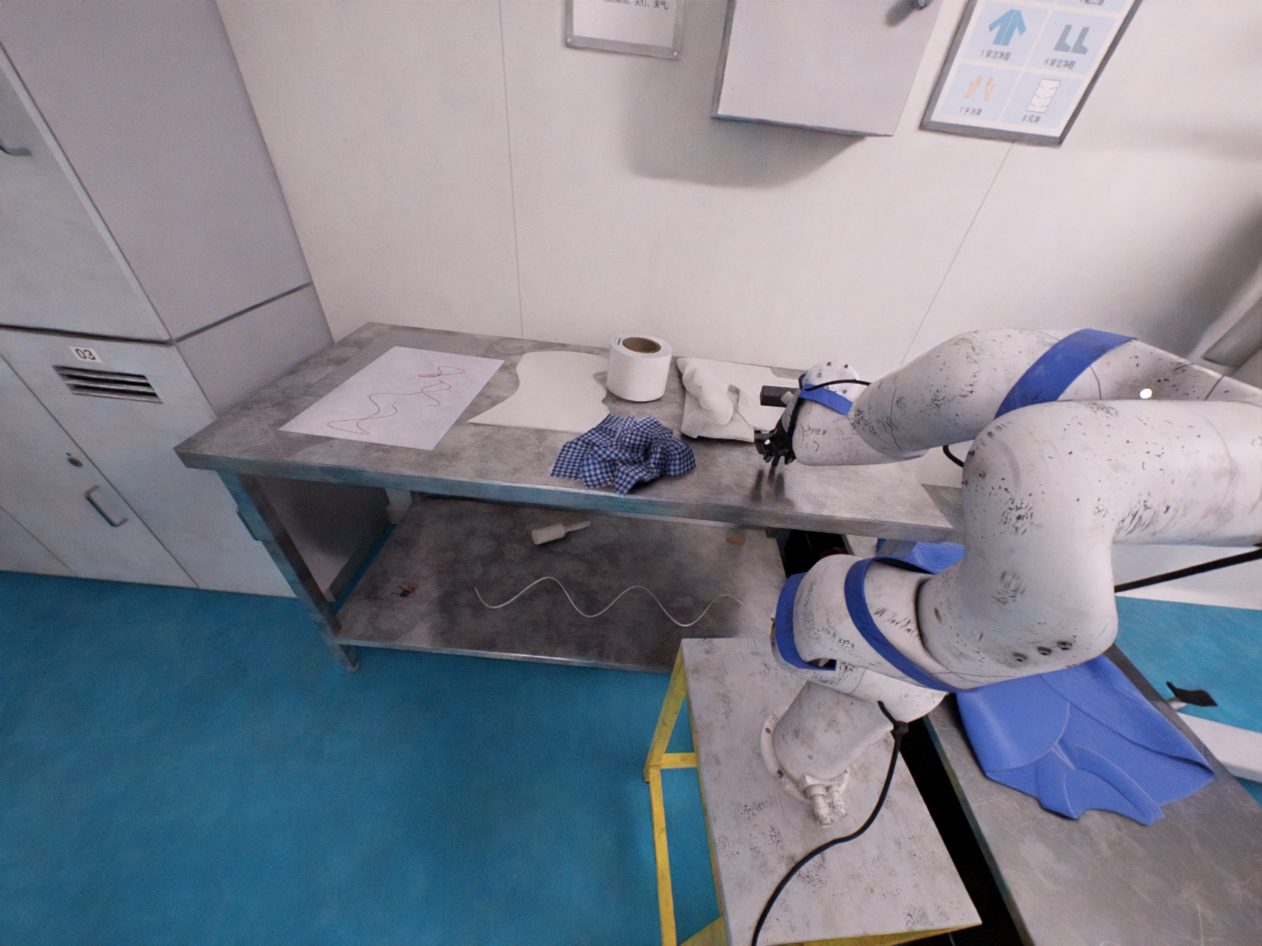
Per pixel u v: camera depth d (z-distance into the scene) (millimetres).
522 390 1032
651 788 1041
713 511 793
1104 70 904
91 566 1346
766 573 1512
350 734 1183
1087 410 231
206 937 879
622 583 1419
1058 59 893
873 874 538
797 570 1727
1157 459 215
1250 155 978
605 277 1198
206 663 1291
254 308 1059
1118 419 225
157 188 826
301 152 1052
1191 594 1890
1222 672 1612
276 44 935
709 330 1276
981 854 910
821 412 581
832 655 376
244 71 965
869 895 523
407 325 1307
